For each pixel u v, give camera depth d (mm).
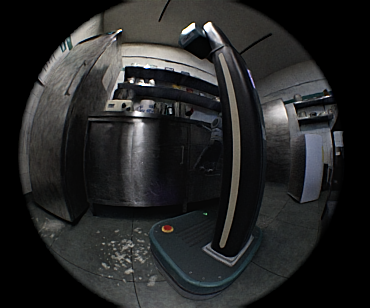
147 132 731
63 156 355
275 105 1644
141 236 514
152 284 163
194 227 365
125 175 687
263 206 841
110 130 647
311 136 494
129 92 766
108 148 643
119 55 775
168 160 784
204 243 261
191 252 221
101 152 621
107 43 363
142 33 915
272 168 1842
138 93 1183
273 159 1832
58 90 240
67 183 379
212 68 1779
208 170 412
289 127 1435
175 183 800
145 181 719
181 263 175
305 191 517
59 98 268
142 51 1217
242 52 1231
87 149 573
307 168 538
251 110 174
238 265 133
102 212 668
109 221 579
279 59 833
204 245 251
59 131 309
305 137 562
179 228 357
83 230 340
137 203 686
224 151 228
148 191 724
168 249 232
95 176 595
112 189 644
